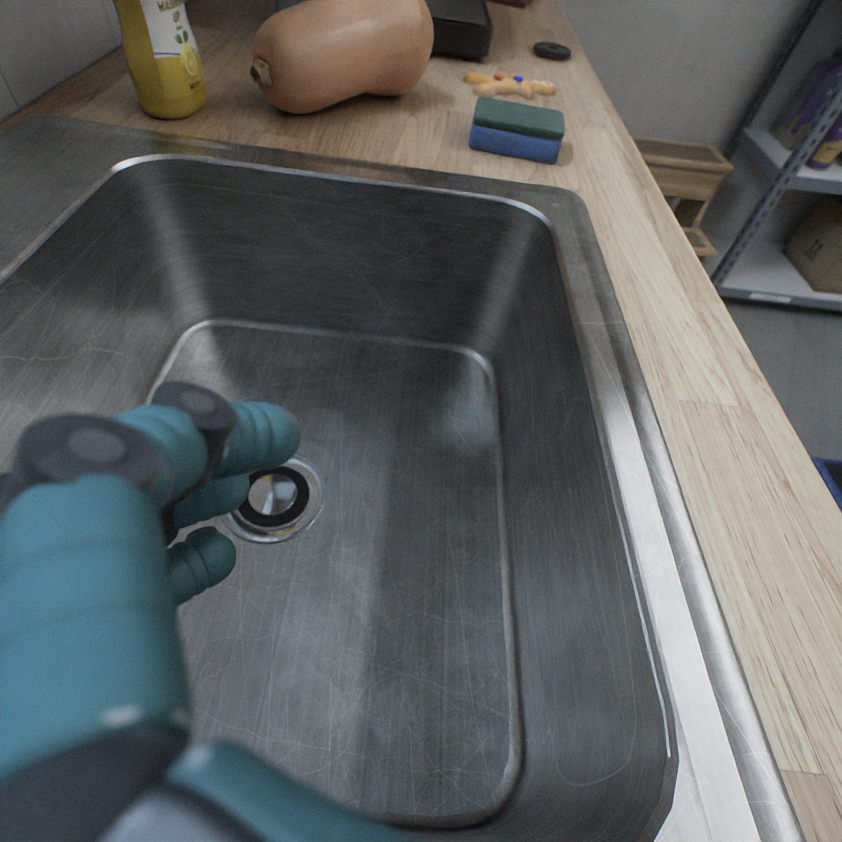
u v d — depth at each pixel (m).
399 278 0.520
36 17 0.469
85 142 0.431
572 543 0.303
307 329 0.567
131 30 0.434
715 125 1.932
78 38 0.522
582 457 0.307
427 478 0.461
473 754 0.328
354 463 0.462
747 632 0.224
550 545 0.336
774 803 0.181
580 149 0.562
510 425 0.473
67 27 0.507
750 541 0.255
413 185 0.454
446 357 0.568
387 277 0.519
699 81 1.826
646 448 0.282
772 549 0.253
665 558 0.240
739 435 0.302
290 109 0.512
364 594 0.387
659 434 0.289
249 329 0.560
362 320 0.559
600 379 0.316
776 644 0.222
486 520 0.441
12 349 0.322
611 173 0.529
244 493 0.122
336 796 0.306
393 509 0.437
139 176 0.433
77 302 0.378
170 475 0.065
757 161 1.793
